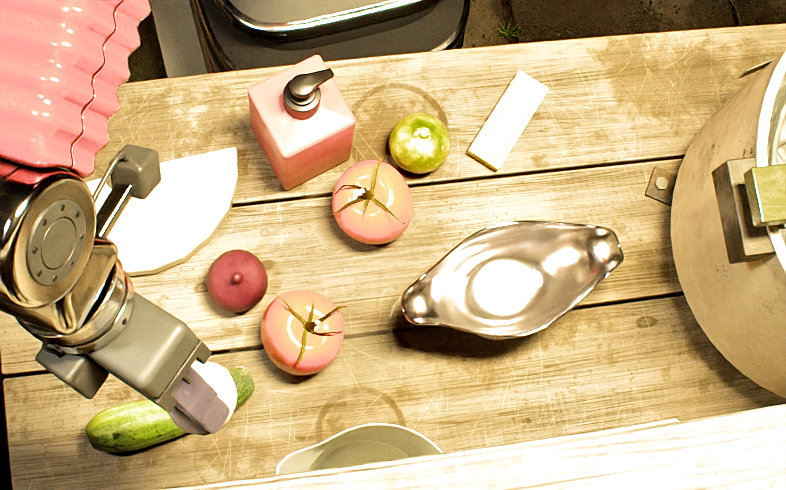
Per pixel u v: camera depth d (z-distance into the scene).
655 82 1.182
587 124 1.164
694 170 1.031
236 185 1.100
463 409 1.088
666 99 1.178
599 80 1.176
